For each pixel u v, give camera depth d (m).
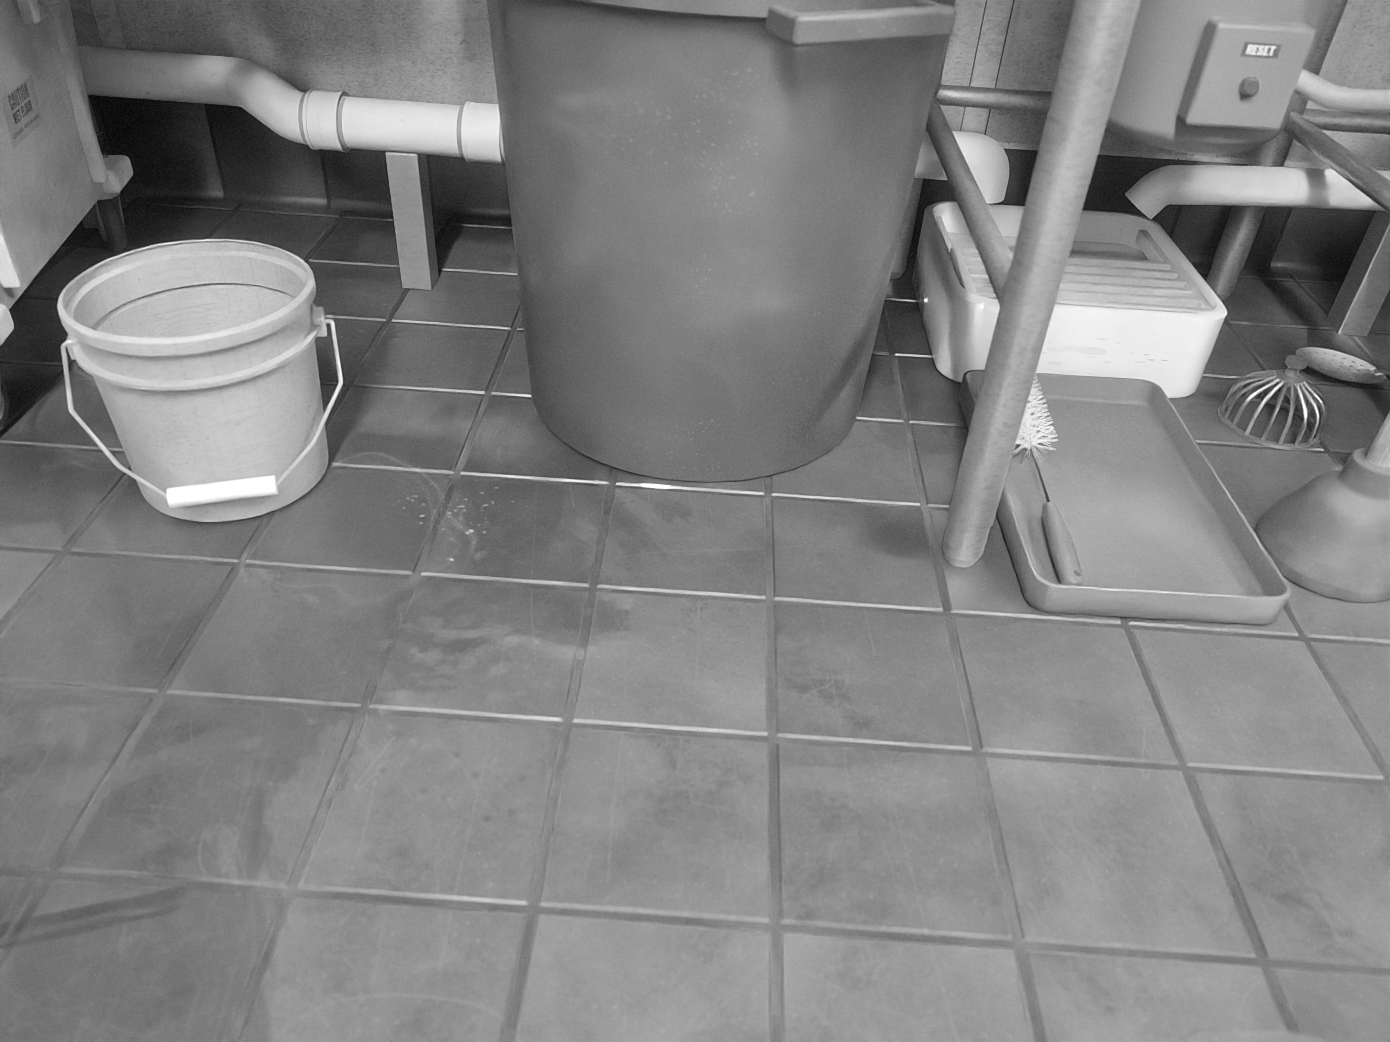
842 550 0.999
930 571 0.980
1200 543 1.028
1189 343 1.212
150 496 0.983
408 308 1.350
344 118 1.256
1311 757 0.822
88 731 0.783
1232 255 1.446
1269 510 1.041
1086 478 1.109
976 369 1.222
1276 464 1.157
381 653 0.864
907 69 0.874
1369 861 0.747
